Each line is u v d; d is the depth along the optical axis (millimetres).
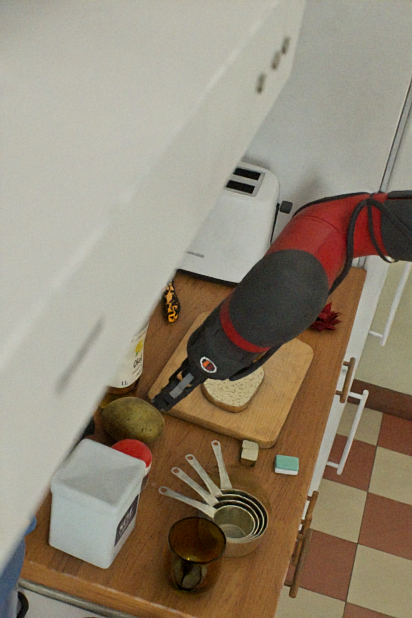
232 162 664
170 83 510
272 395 1578
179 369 1255
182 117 479
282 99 1828
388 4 1679
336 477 2746
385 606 2401
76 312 381
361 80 1766
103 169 423
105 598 1253
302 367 1650
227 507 1336
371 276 1985
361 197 1136
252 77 643
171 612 1231
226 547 1297
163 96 495
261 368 1611
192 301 1787
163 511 1363
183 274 1854
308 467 1480
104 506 1192
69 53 522
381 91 1767
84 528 1233
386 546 2563
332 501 2667
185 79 517
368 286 2000
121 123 462
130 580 1257
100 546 1239
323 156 1869
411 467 2827
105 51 532
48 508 1334
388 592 2438
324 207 1143
